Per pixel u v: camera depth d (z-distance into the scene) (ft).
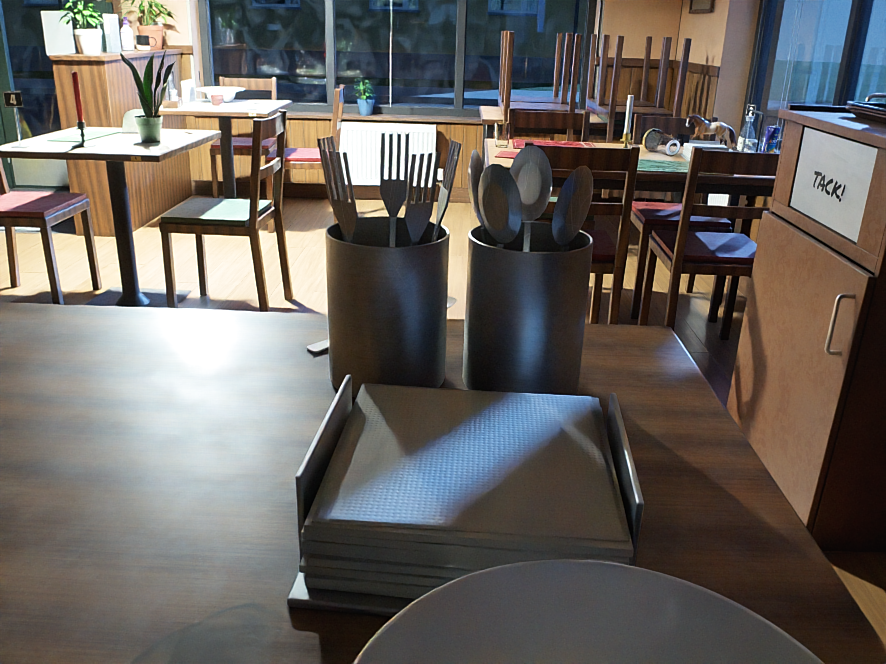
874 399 5.677
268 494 1.599
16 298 11.259
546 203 2.093
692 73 15.611
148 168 15.528
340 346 1.991
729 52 13.769
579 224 1.852
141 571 1.359
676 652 0.989
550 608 1.025
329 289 1.981
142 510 1.530
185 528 1.481
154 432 1.823
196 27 17.229
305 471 1.314
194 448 1.761
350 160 17.580
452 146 1.988
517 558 1.226
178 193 17.282
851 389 5.651
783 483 6.586
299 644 1.211
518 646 1.016
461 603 0.983
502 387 1.985
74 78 9.287
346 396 1.631
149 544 1.431
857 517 6.075
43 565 1.363
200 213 10.190
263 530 1.484
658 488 1.661
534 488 1.354
